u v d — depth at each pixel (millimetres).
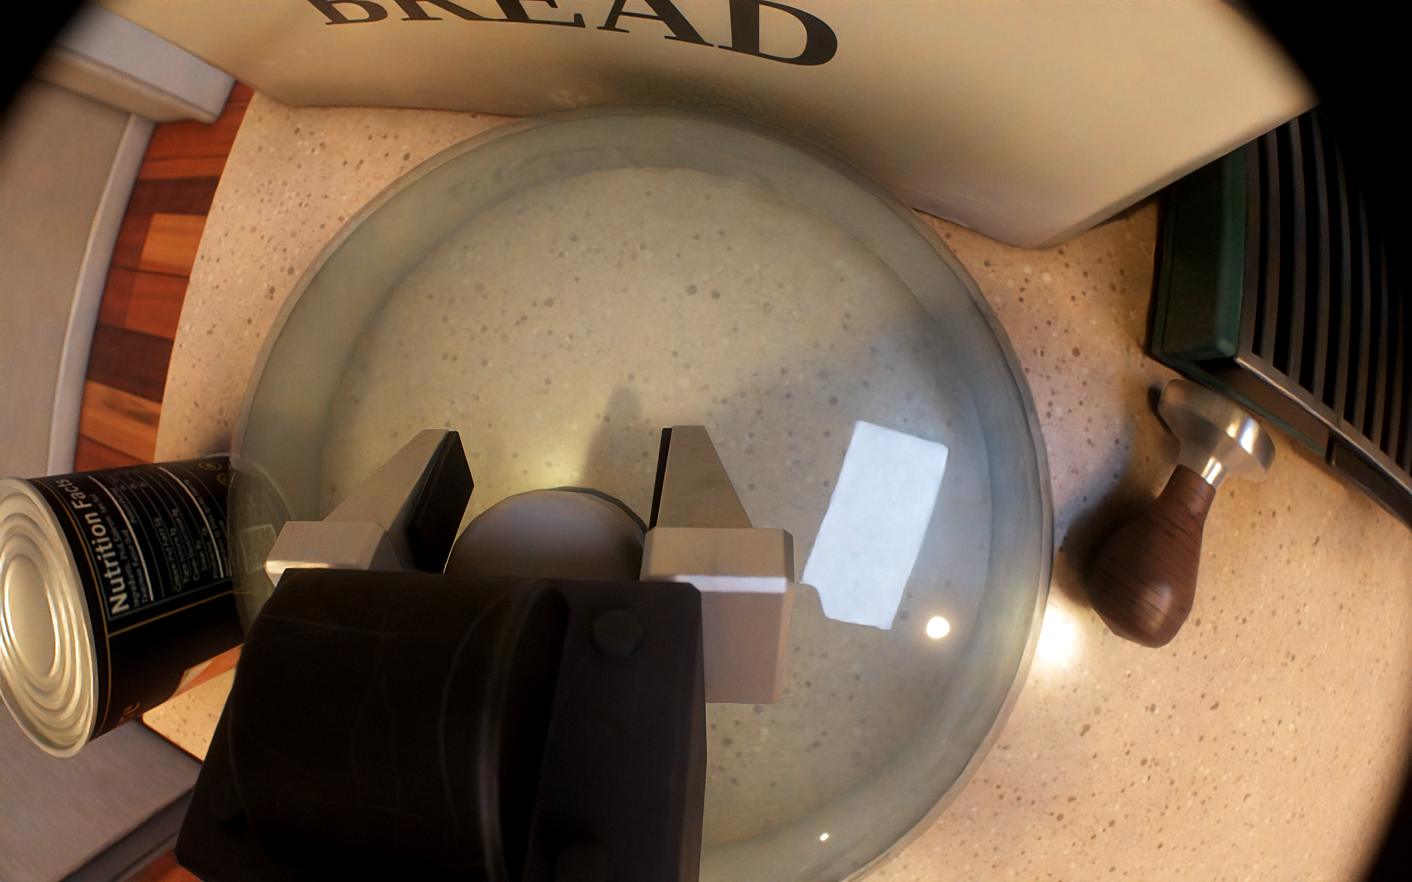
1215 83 74
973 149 152
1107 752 232
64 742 152
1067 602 227
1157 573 184
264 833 63
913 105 141
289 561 107
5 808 829
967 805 241
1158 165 115
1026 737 235
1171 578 183
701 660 95
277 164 237
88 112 928
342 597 70
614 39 149
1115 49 83
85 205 1061
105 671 147
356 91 209
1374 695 210
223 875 64
